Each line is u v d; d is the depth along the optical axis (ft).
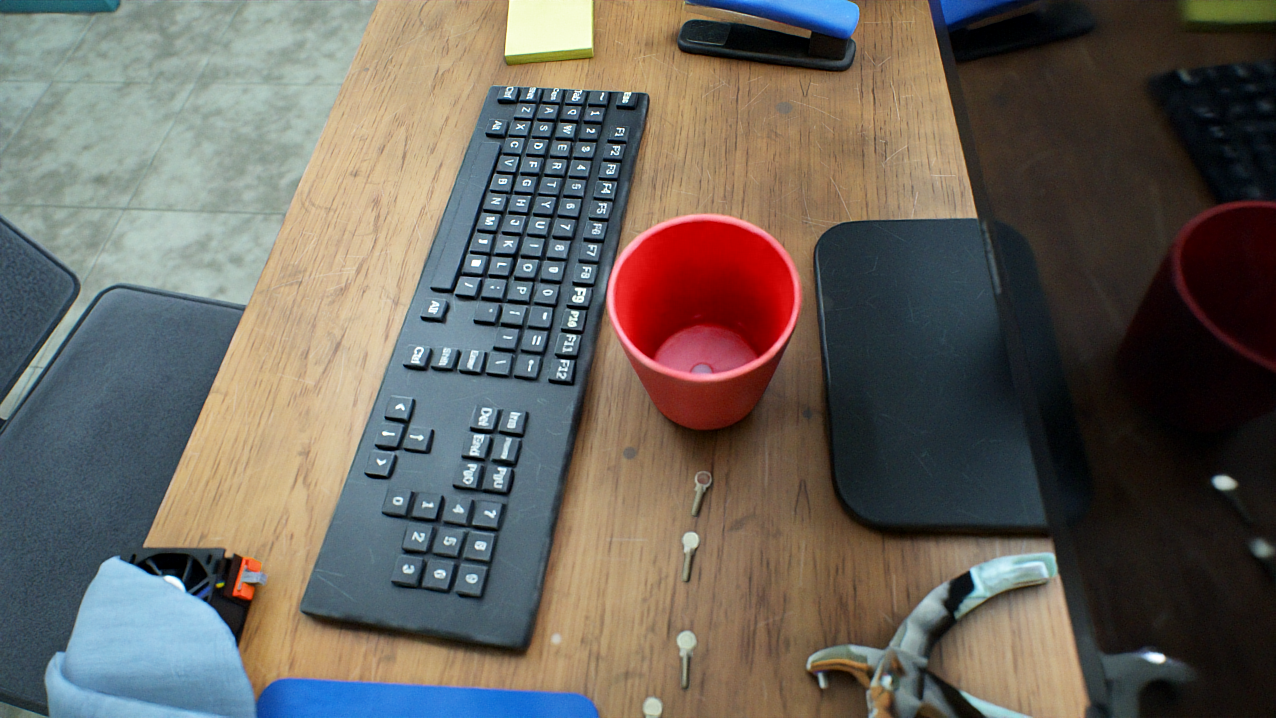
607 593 1.416
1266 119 0.645
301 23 6.401
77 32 6.605
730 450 1.536
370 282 1.827
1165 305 0.789
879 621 1.352
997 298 1.253
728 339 1.635
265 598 1.467
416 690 1.348
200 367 2.861
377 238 1.894
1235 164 0.683
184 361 2.889
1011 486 1.407
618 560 1.445
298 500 1.562
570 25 2.185
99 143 5.870
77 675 1.266
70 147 5.876
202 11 6.603
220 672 1.273
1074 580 0.993
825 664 1.288
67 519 2.630
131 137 5.873
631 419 1.589
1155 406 0.807
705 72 2.089
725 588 1.403
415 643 1.401
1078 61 0.971
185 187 5.554
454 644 1.395
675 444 1.553
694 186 1.889
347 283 1.831
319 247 1.895
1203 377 0.729
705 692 1.319
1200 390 0.733
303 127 5.764
